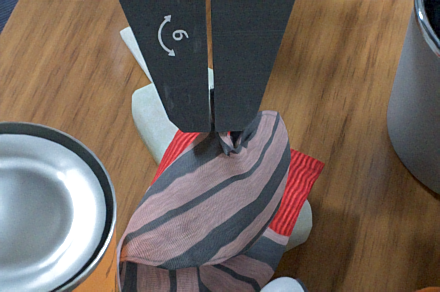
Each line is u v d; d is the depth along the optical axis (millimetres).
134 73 537
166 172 396
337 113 529
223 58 380
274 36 379
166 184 392
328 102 533
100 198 361
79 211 358
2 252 346
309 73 544
